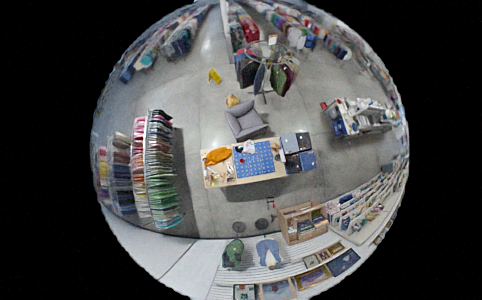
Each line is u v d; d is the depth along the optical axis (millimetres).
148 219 2669
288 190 2878
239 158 2245
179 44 2777
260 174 2194
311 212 2207
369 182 2695
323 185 2881
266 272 1202
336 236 1571
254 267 1380
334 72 3604
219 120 3195
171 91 3423
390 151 3015
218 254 1871
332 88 3429
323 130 3143
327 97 3348
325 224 1871
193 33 3580
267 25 4274
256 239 2409
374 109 1890
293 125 3164
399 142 3102
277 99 3301
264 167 2227
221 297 571
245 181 2186
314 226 1922
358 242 939
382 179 2285
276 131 3134
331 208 2454
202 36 4097
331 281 448
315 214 2161
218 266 1427
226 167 2230
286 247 1838
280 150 1992
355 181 2868
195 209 2794
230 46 2782
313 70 3561
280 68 1922
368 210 1377
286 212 2671
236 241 1782
